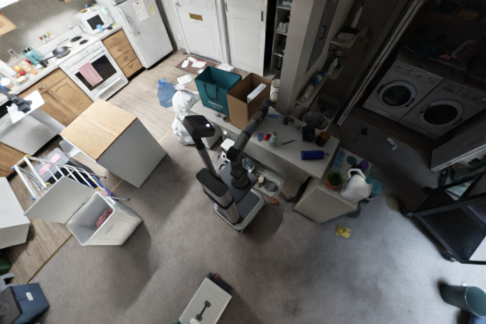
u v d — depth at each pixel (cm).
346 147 238.0
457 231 162.5
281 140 138.3
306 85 157.9
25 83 204.9
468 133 179.4
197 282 173.9
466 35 181.0
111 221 159.3
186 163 238.6
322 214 163.9
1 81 199.5
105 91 295.6
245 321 156.5
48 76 221.5
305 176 188.7
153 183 227.5
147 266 182.3
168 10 298.0
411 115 231.3
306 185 216.3
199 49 338.2
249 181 140.3
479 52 184.2
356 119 259.6
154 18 290.2
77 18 236.1
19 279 177.8
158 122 275.7
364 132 244.9
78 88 262.0
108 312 162.6
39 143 250.3
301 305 160.1
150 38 304.4
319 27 102.1
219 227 198.9
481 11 160.9
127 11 250.8
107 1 233.8
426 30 199.9
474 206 129.0
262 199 189.2
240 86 127.7
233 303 164.0
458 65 170.1
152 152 220.5
